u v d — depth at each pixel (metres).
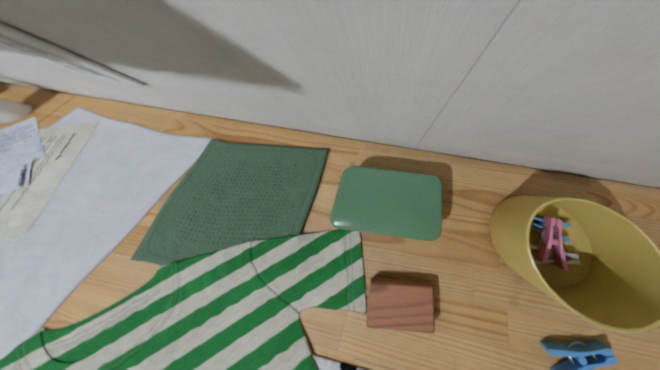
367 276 0.248
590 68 0.096
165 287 0.241
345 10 0.089
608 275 0.227
